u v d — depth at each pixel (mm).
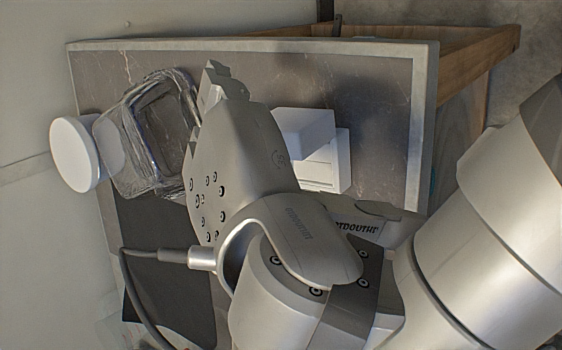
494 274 123
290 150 356
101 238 803
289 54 426
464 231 132
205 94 278
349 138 418
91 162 604
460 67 566
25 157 656
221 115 232
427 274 140
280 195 192
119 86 613
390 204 253
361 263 170
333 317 145
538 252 112
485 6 1060
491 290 124
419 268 146
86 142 599
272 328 155
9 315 672
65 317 763
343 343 144
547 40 1000
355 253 173
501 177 119
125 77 597
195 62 506
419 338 138
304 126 354
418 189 396
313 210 188
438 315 134
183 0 855
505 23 1046
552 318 121
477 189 125
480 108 971
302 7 1194
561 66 1000
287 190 206
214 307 660
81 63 655
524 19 1015
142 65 566
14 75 617
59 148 642
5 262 655
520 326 123
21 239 672
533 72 1045
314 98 426
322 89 418
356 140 414
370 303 151
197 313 694
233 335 173
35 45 634
